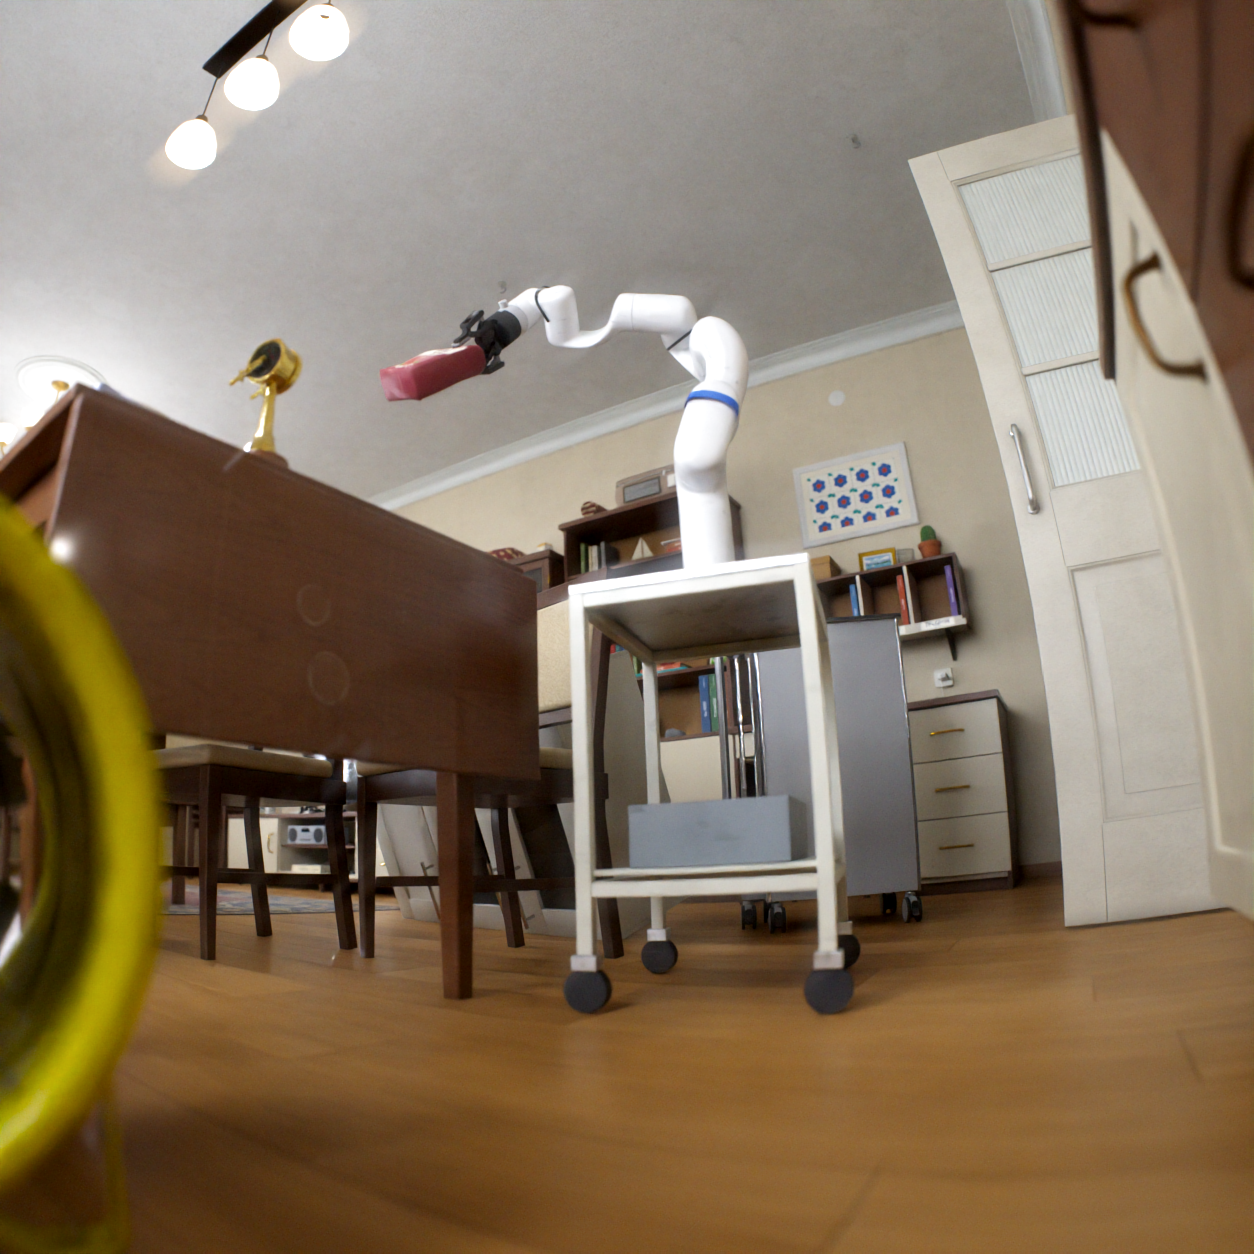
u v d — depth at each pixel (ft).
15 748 5.510
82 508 2.587
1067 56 1.609
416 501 18.748
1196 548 2.169
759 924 7.802
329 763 6.494
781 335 13.043
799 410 13.501
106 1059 0.952
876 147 8.782
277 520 3.328
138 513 2.779
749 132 8.759
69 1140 1.611
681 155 9.215
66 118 7.710
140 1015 3.203
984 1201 1.258
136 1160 1.569
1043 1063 2.075
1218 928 3.586
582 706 4.150
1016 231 5.898
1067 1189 1.211
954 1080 2.097
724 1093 2.297
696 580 4.078
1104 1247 0.951
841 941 4.585
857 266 11.152
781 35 7.267
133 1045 2.663
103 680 1.091
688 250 11.044
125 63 7.125
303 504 3.461
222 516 3.097
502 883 5.345
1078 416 5.398
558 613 6.904
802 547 13.006
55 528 2.490
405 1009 3.853
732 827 3.913
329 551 3.545
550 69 7.903
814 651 3.757
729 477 14.077
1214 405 1.575
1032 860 9.875
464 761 4.040
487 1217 1.447
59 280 10.647
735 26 7.206
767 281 11.663
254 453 3.592
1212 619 2.102
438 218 10.344
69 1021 0.993
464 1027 3.449
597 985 3.761
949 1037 2.614
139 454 2.810
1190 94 1.002
